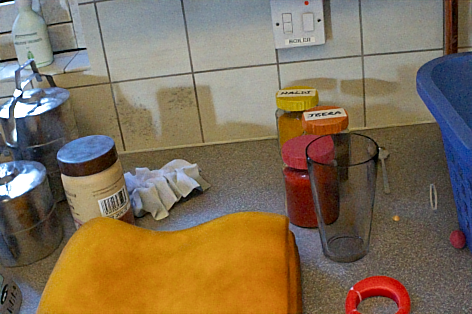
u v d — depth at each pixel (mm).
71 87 1076
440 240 777
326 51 1042
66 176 820
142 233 759
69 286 659
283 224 726
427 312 660
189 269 683
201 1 1005
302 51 1043
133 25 1024
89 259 694
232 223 728
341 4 1004
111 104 1091
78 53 1139
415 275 721
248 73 1062
